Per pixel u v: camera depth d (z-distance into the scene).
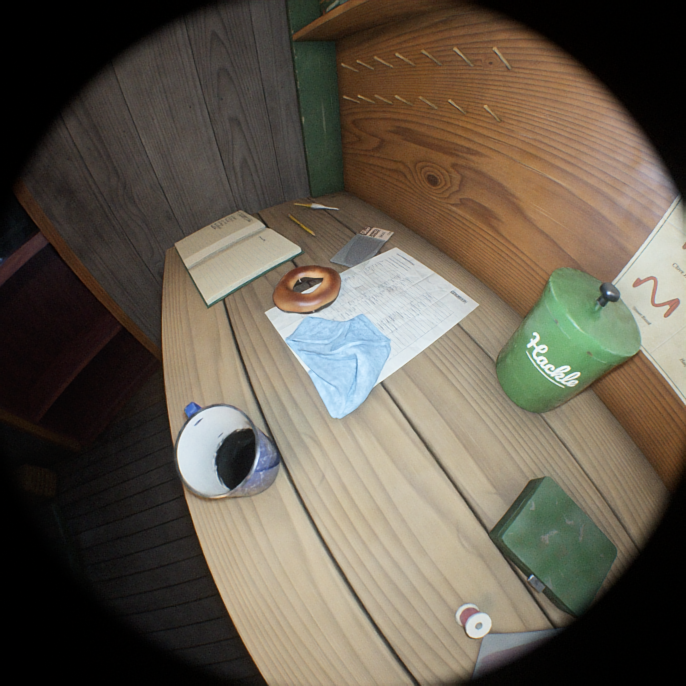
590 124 0.136
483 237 0.365
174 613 0.530
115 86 0.255
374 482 0.242
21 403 0.619
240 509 0.226
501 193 0.292
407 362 0.329
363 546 0.201
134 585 0.571
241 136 0.504
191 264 0.493
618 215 0.162
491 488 0.223
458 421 0.275
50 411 0.804
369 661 0.123
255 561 0.191
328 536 0.209
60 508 0.663
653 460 0.180
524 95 0.175
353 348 0.294
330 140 0.555
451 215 0.404
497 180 0.285
